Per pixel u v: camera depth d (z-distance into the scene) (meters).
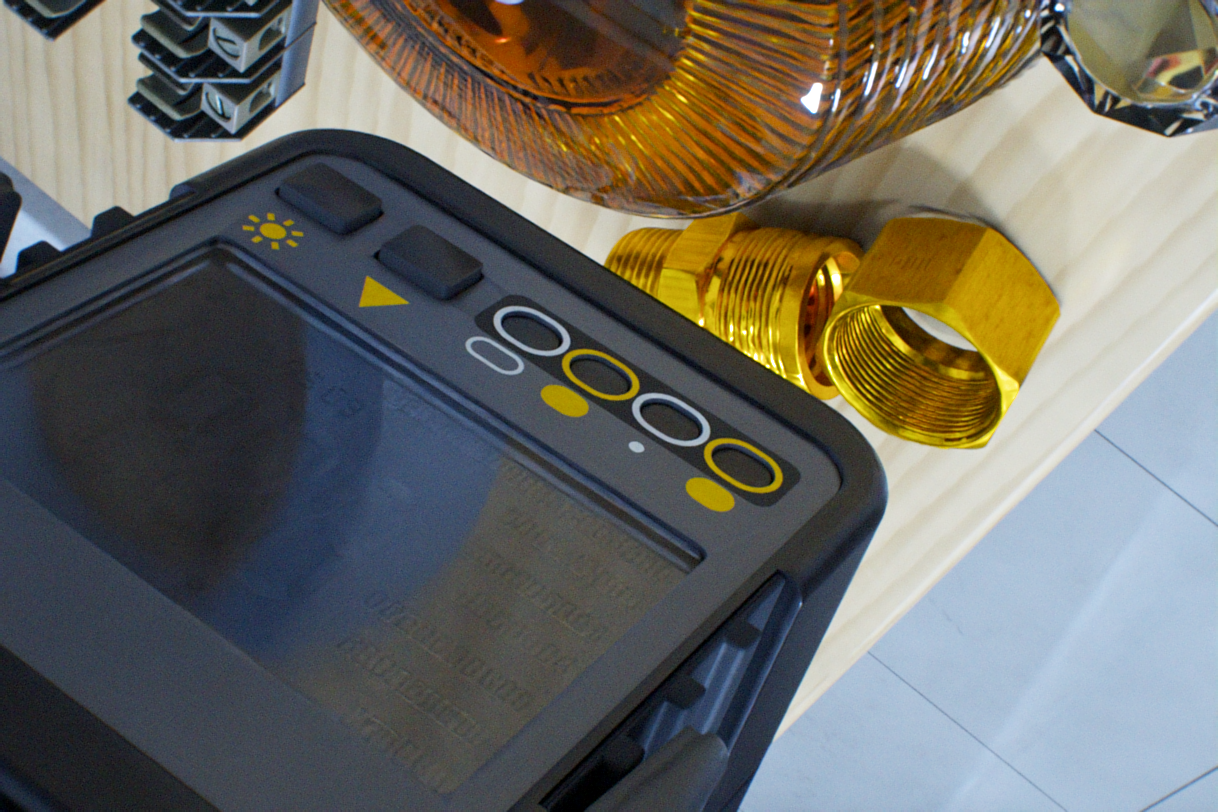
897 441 0.432
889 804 2.625
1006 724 2.318
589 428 0.146
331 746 0.117
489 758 0.120
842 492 0.148
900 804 2.607
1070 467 1.933
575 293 0.159
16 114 0.587
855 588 0.483
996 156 0.357
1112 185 0.344
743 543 0.141
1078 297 0.368
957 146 0.361
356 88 0.468
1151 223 0.345
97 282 0.144
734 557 0.140
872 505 0.148
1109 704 2.163
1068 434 0.396
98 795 0.110
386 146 0.167
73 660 0.117
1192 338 1.716
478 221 0.162
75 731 0.113
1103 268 0.359
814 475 0.150
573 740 0.123
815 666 0.520
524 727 0.123
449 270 0.155
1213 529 1.866
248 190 0.157
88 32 0.528
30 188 0.641
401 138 0.471
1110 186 0.345
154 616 0.121
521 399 0.147
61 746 0.112
